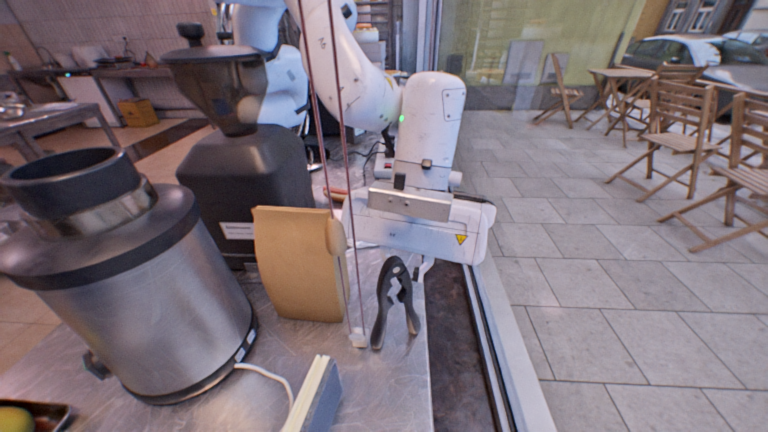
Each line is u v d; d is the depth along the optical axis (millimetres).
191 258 345
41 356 465
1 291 1702
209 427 377
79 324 300
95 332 306
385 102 319
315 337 485
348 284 533
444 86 304
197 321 364
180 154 3557
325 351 463
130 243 282
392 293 561
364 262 637
